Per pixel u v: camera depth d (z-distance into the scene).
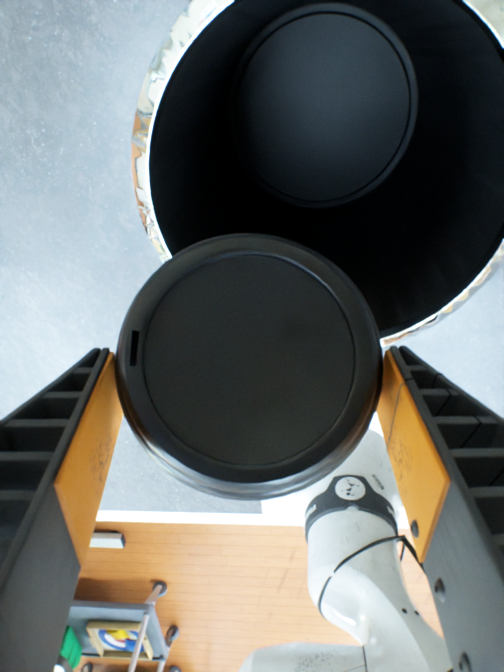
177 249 0.338
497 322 0.642
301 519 0.878
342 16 0.478
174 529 2.295
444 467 0.092
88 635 2.561
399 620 0.502
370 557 0.565
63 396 0.109
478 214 0.336
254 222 0.490
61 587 0.092
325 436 0.111
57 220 0.633
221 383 0.114
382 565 0.560
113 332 0.712
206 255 0.115
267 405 0.114
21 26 0.525
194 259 0.115
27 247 0.657
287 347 0.116
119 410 0.131
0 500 0.084
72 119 0.568
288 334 0.116
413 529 0.103
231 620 2.631
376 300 0.378
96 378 0.115
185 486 0.861
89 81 0.545
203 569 2.428
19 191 0.618
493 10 0.234
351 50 0.492
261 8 0.370
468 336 0.657
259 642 2.713
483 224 0.325
